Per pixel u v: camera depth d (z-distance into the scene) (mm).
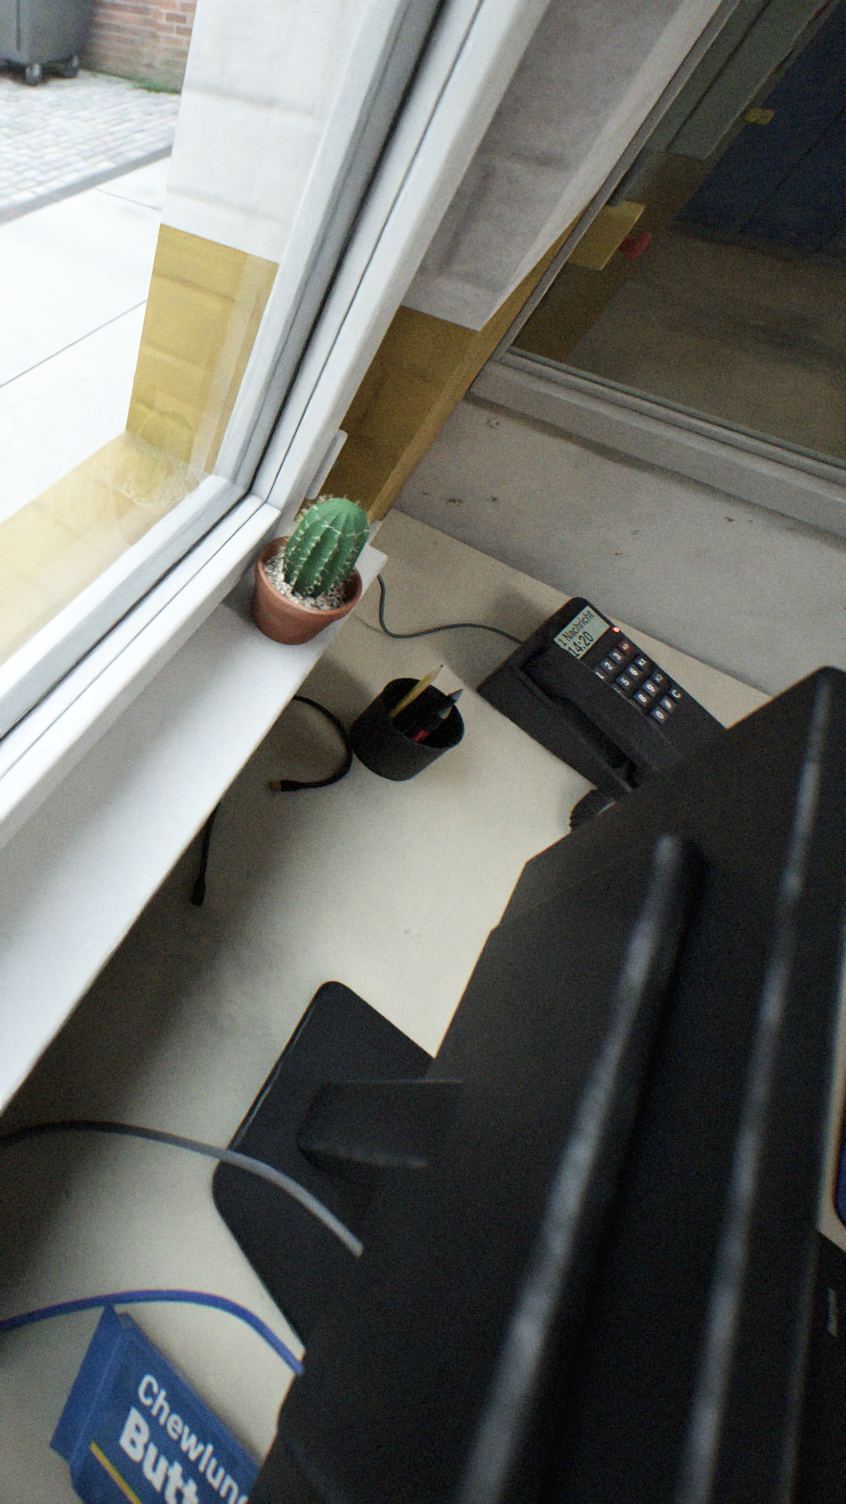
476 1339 227
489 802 685
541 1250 228
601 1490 179
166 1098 518
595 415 771
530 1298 219
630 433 756
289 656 576
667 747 651
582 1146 245
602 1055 265
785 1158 202
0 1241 464
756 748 339
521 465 875
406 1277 288
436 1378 233
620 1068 260
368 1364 274
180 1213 474
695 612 821
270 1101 508
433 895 622
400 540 953
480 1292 240
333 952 589
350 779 702
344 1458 250
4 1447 403
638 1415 183
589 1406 198
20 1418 411
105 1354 409
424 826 667
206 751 513
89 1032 547
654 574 831
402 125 361
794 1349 176
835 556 698
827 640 741
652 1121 245
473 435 899
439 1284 264
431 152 358
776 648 780
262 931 600
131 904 437
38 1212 474
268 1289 443
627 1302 208
